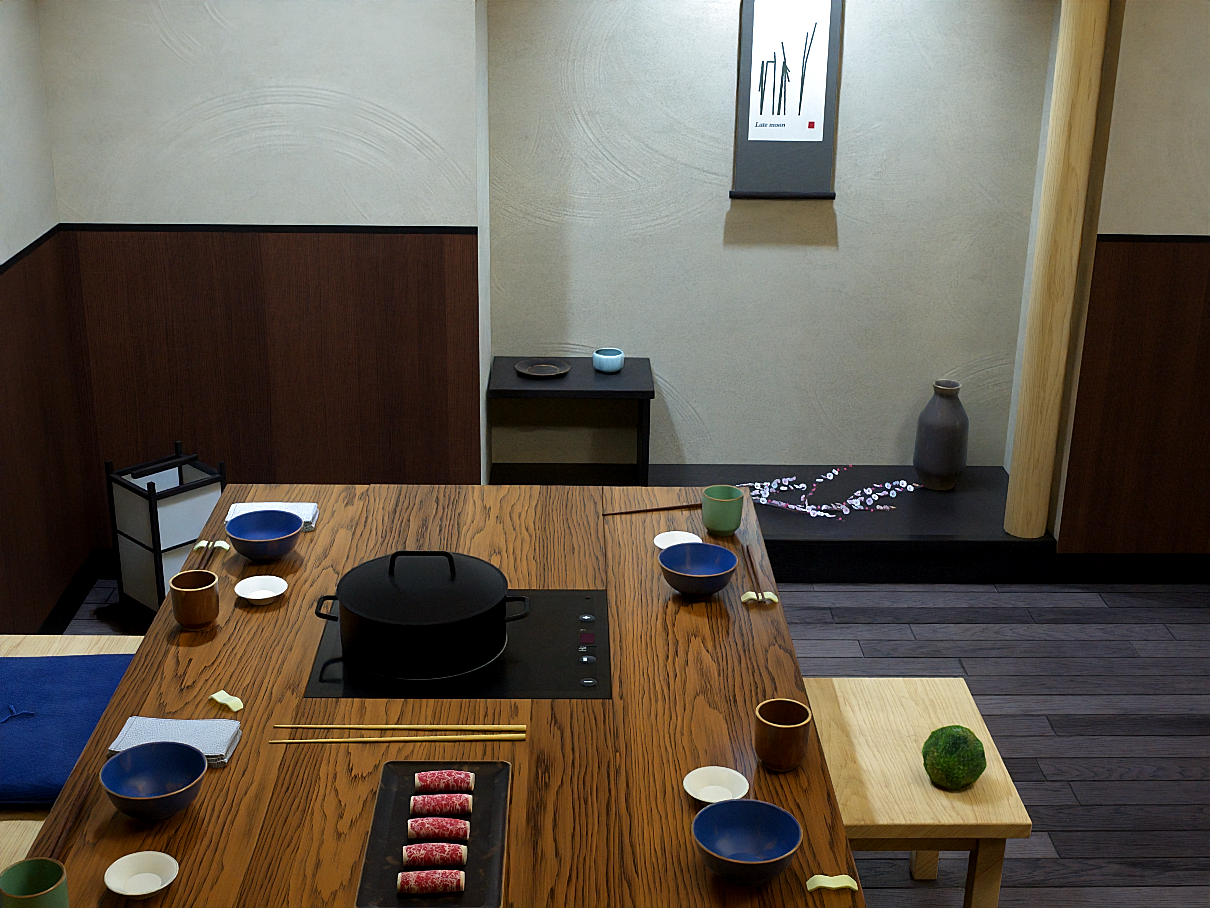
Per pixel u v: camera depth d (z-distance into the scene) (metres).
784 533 4.091
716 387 4.472
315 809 1.866
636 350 4.428
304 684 2.147
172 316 3.796
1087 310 3.842
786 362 4.450
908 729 2.656
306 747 1.996
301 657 2.219
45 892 1.591
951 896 2.854
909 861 2.953
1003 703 3.516
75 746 2.454
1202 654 3.747
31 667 2.688
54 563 3.695
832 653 3.727
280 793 1.896
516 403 4.476
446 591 2.190
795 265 4.350
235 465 3.937
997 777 2.519
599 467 4.512
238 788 1.905
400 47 3.583
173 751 1.891
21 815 2.374
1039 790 3.185
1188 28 3.605
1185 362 3.895
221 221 3.716
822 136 4.200
